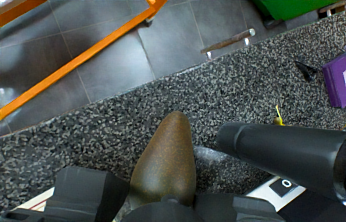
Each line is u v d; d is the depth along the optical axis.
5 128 0.943
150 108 0.247
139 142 0.243
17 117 0.958
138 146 0.243
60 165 0.214
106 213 0.152
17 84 0.955
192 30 1.263
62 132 0.214
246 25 1.405
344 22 0.370
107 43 0.895
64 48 1.019
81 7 1.041
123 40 1.119
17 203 0.202
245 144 0.226
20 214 0.121
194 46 1.270
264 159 0.201
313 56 0.344
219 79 0.280
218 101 0.280
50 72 1.001
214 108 0.278
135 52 1.144
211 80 0.275
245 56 0.294
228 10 1.350
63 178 0.134
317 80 0.349
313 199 0.228
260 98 0.306
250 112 0.300
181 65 1.244
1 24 0.232
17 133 0.201
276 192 0.238
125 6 1.117
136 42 1.144
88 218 0.126
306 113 0.342
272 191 0.241
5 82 0.938
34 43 0.974
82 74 1.052
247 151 0.223
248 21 1.410
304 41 0.335
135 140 0.242
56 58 1.008
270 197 0.236
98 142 0.227
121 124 0.235
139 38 1.149
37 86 0.807
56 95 1.013
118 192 0.171
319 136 0.164
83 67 1.053
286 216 0.218
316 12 1.645
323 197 0.229
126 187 0.193
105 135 0.230
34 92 0.804
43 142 0.208
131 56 1.137
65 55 1.022
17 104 0.786
